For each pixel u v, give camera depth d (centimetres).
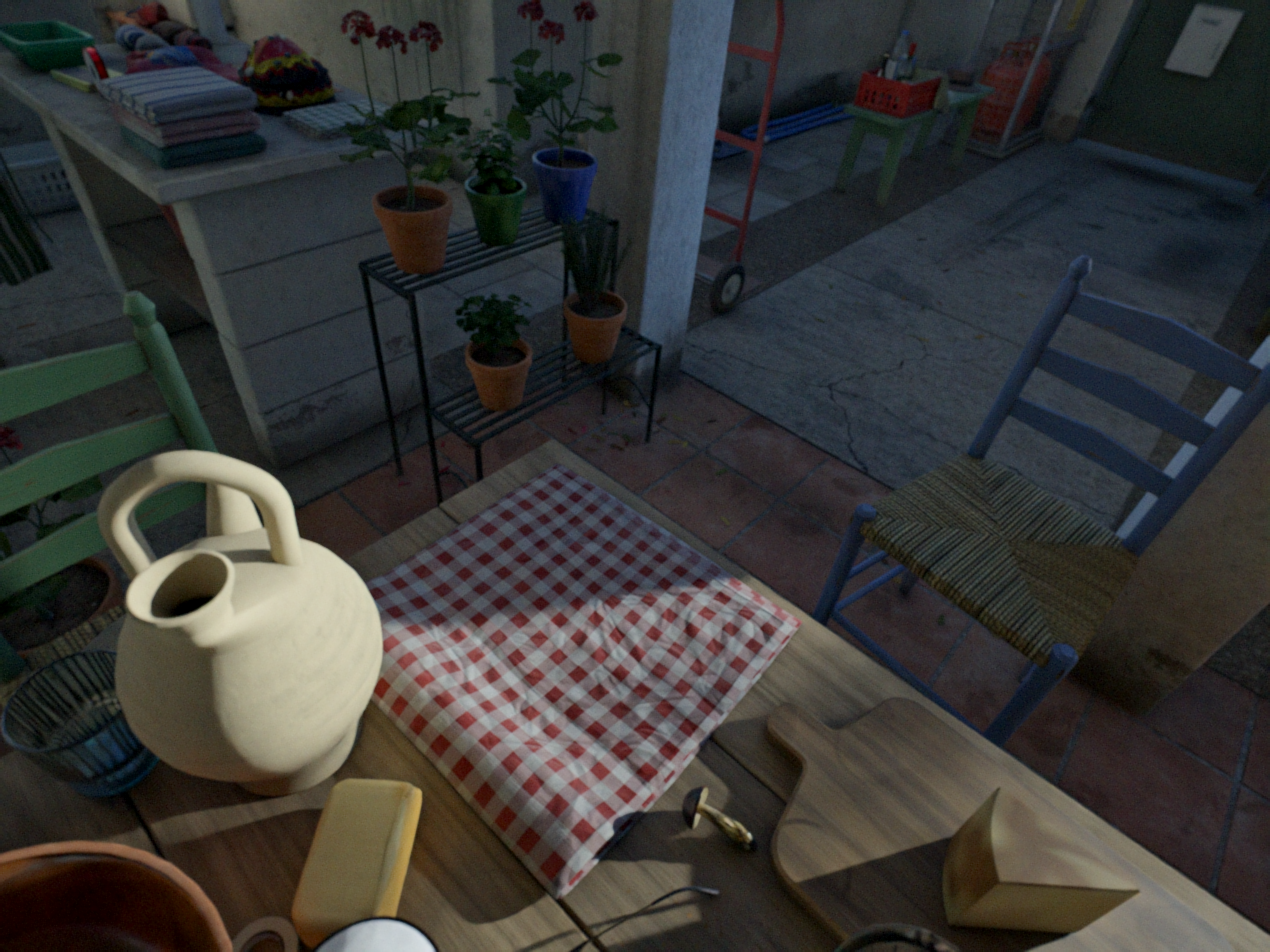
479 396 163.5
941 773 61.0
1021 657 165.3
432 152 359.7
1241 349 289.8
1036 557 127.1
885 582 161.9
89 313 241.8
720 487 201.1
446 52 318.8
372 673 53.1
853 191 393.6
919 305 296.0
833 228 351.2
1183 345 114.6
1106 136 490.4
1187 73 448.2
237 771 47.6
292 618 46.0
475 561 76.2
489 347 152.6
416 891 52.7
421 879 53.4
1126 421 243.2
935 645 165.9
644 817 58.0
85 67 176.7
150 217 214.2
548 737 61.6
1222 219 408.9
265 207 155.1
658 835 57.1
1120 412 247.1
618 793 58.6
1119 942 52.3
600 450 209.1
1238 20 415.4
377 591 71.0
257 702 45.3
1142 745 150.6
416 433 208.2
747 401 233.9
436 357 238.6
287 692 46.3
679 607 73.8
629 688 66.3
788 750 61.9
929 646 165.6
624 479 200.5
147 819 55.0
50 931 46.5
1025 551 128.4
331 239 170.1
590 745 61.7
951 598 121.3
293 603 46.0
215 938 42.1
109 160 143.6
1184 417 117.5
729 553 182.5
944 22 524.0
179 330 238.1
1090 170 460.1
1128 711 156.7
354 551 173.1
